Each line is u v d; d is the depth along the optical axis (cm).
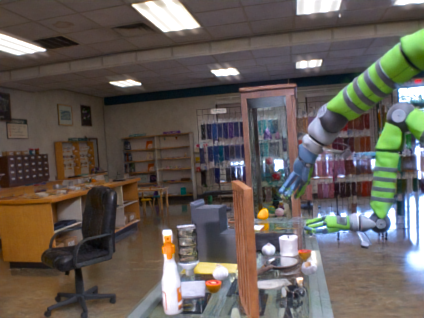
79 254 334.8
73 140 931.9
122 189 742.1
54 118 892.4
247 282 96.6
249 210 90.2
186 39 586.3
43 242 478.0
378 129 521.8
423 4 473.9
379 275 382.8
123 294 381.4
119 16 462.5
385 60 83.2
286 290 108.8
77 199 538.5
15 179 722.2
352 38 557.4
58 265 322.1
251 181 282.2
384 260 428.2
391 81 83.6
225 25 528.8
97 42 565.4
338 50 626.1
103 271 461.1
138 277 431.5
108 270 464.0
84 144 1015.4
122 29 516.3
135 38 560.8
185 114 1076.7
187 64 667.7
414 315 289.5
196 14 476.9
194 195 1060.7
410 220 617.4
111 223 351.1
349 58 794.4
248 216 90.3
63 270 321.3
